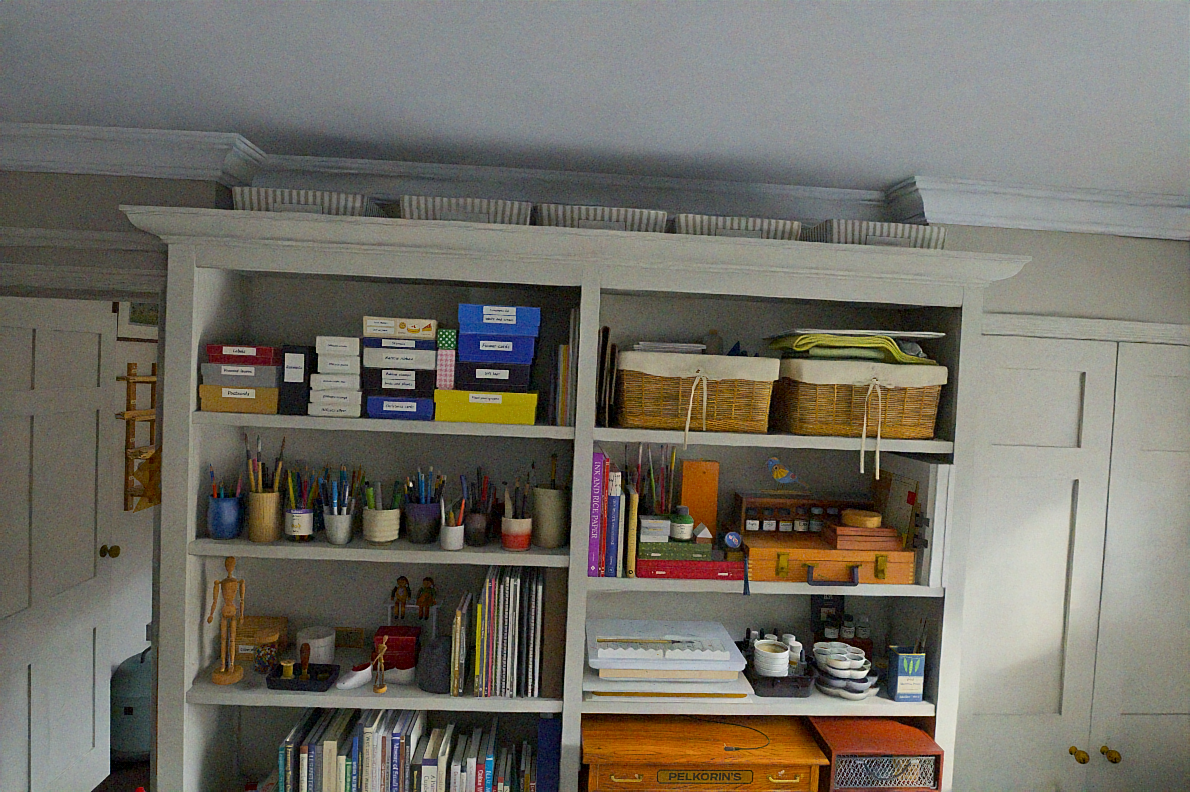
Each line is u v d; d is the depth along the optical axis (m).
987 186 1.834
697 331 1.946
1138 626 2.006
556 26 1.108
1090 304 1.955
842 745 1.639
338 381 1.613
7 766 2.370
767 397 1.678
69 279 1.774
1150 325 1.944
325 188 1.953
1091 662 1.987
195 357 1.590
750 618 1.979
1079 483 1.969
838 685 1.719
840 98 1.340
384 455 1.906
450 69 1.289
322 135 1.704
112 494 2.905
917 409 1.699
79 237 1.767
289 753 1.630
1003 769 1.981
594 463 1.646
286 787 1.632
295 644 1.902
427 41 1.178
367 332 1.613
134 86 1.424
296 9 1.083
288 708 1.910
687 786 1.612
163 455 1.575
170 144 1.722
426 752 1.681
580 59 1.224
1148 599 2.005
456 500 1.889
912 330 1.936
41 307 2.450
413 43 1.188
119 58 1.287
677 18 1.065
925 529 1.683
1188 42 1.044
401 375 1.621
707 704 1.673
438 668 1.662
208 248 1.569
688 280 1.635
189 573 1.600
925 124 1.451
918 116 1.409
